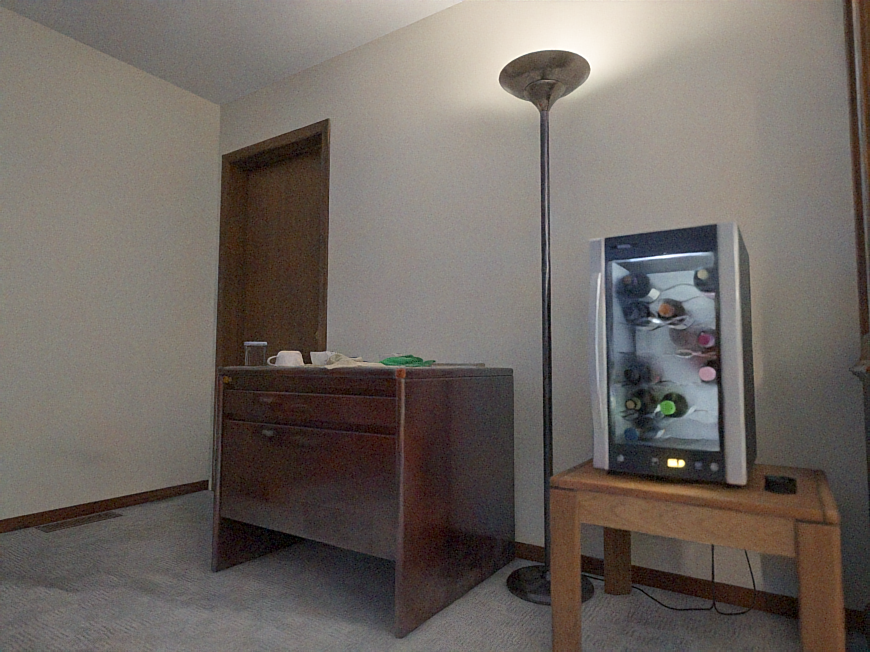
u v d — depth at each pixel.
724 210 1.807
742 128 1.792
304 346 3.068
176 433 3.131
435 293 2.438
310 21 2.600
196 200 3.291
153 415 3.021
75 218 2.724
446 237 2.423
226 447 1.985
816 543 1.103
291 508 1.776
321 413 1.727
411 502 1.551
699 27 1.885
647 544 1.877
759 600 1.676
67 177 2.700
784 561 1.657
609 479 1.402
